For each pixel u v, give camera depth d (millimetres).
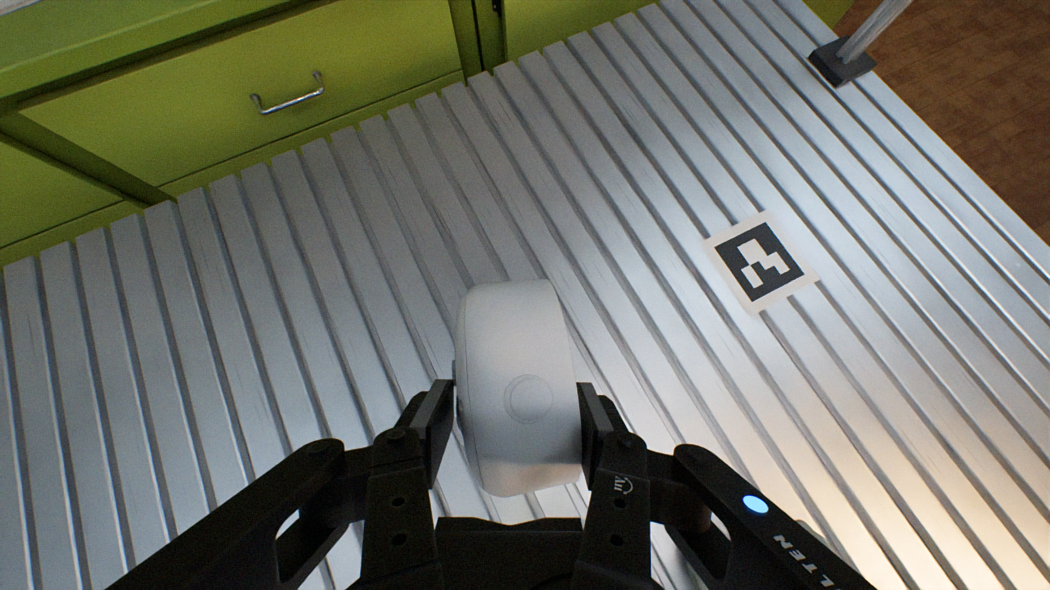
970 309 381
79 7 395
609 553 60
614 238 403
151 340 370
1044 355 368
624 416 359
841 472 336
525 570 62
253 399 354
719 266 393
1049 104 1371
